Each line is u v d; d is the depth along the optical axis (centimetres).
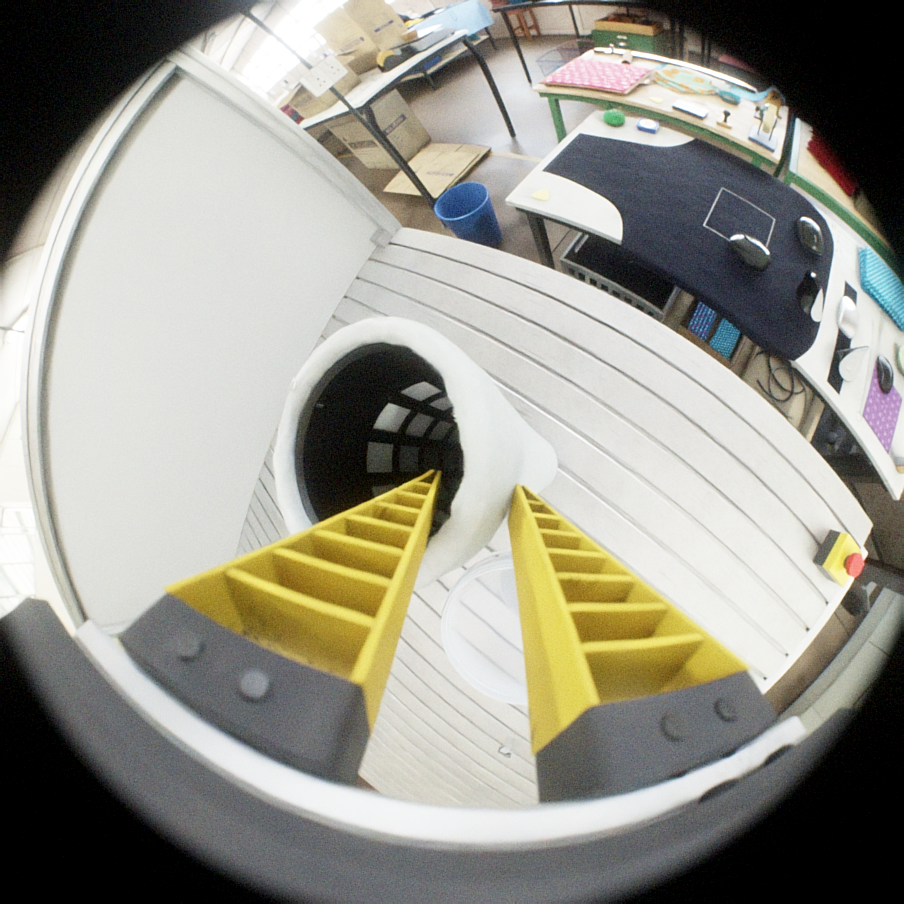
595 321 43.4
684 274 41.4
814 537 23.1
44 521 21.7
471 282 52.4
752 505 29.7
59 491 26.4
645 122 38.3
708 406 34.0
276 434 76.5
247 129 23.7
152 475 49.1
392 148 104.1
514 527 9.9
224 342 50.4
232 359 54.4
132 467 43.3
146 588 57.0
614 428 40.8
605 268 82.4
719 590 30.9
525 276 47.8
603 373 41.8
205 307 42.3
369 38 52.4
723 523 31.9
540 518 8.5
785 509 27.1
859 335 19.4
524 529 8.5
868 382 19.1
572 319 44.1
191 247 32.5
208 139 20.3
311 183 41.3
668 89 30.2
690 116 29.8
